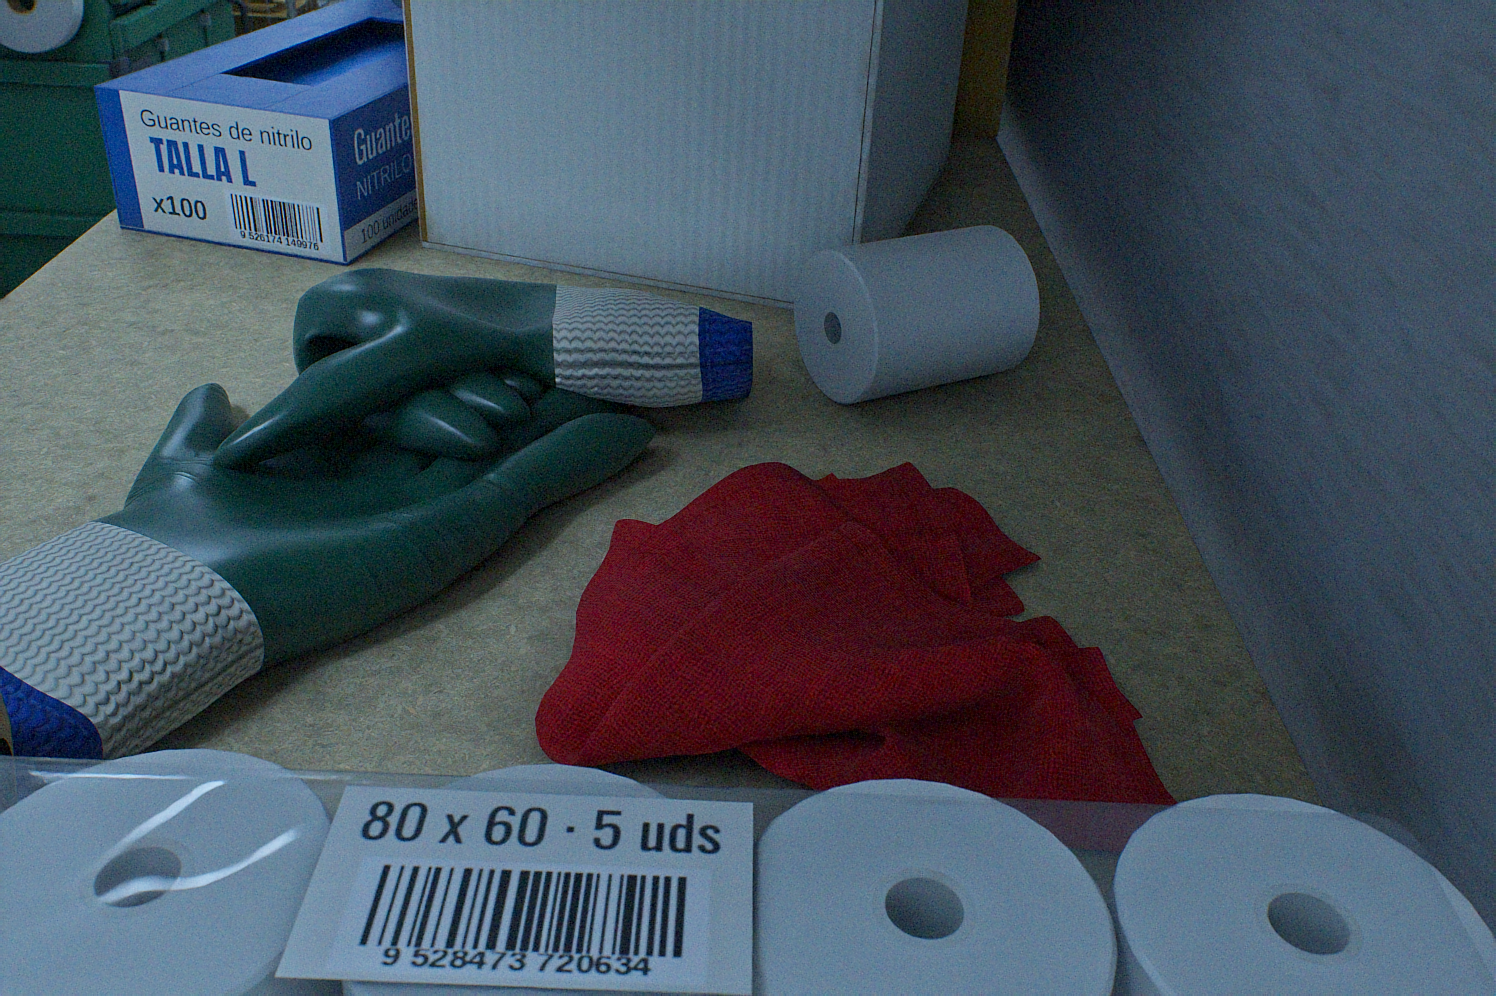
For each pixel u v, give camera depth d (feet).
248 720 1.205
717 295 2.086
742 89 1.919
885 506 1.507
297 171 2.055
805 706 1.137
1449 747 1.277
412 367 1.496
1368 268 1.494
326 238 2.099
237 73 2.405
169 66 2.201
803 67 1.879
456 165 2.108
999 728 1.193
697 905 0.703
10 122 12.419
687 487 1.593
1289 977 0.693
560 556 1.455
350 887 0.701
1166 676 1.332
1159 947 0.705
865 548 1.377
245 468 1.457
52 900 0.692
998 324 1.764
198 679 1.165
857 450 1.694
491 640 1.323
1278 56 1.781
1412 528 1.368
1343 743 1.494
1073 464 1.693
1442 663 1.298
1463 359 1.289
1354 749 1.468
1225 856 0.764
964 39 2.833
